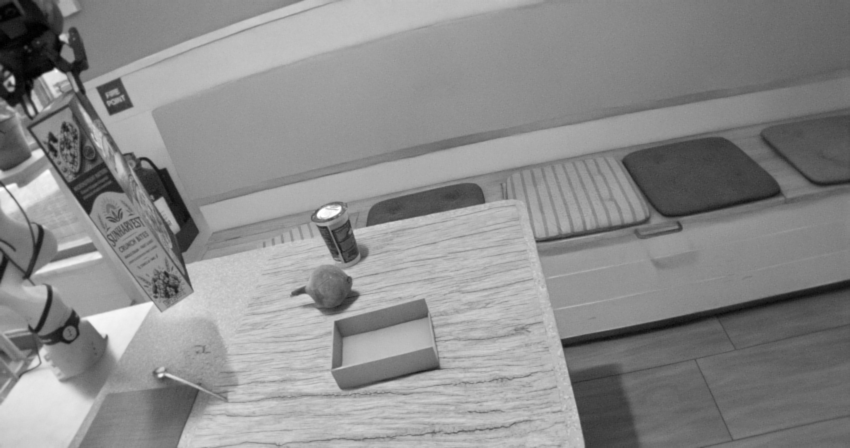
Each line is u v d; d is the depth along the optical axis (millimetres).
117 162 636
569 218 1354
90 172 542
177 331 920
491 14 1459
